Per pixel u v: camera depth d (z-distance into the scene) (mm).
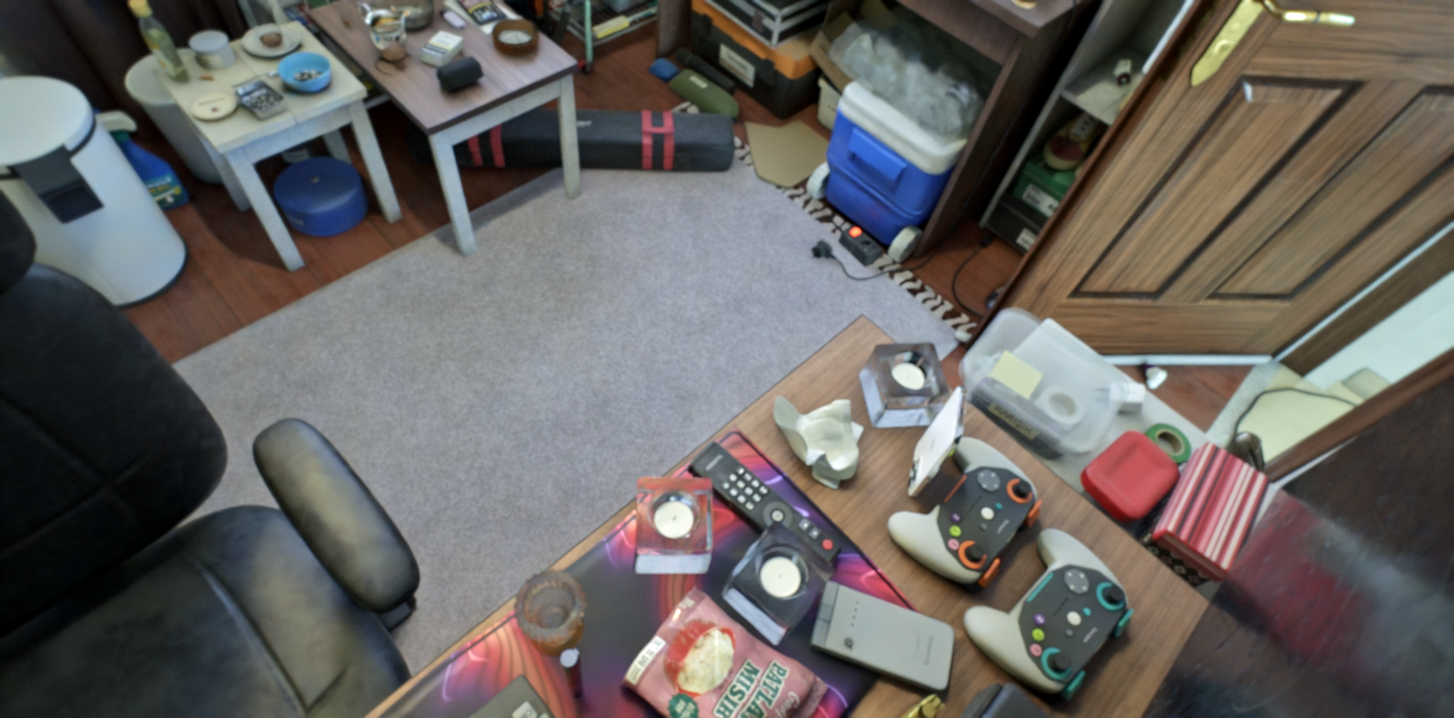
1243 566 763
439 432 1609
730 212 2080
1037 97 1854
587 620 745
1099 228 1498
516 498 1545
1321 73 1220
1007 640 745
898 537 809
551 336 1781
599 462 1611
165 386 852
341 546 797
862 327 999
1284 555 694
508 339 1762
